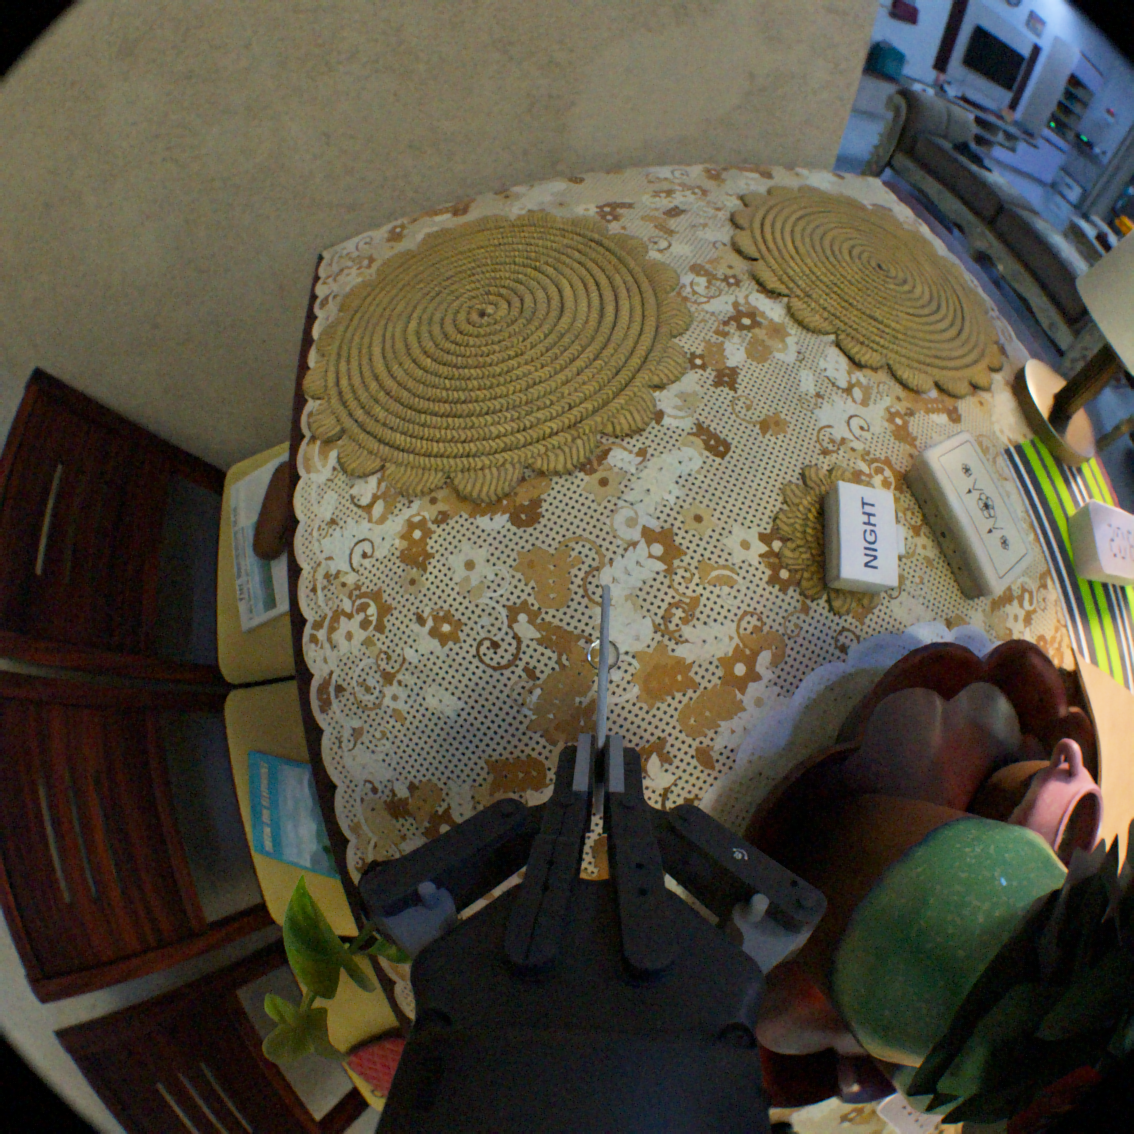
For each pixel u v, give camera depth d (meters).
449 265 0.374
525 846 0.124
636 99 0.345
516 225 0.386
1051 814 0.131
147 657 0.458
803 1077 0.137
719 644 0.266
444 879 0.101
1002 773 0.195
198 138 0.219
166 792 0.410
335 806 0.251
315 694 0.274
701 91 0.335
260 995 0.447
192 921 0.337
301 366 0.364
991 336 0.319
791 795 0.227
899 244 0.362
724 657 0.264
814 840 0.194
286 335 0.550
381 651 0.280
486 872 0.120
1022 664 0.202
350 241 0.419
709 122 0.380
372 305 0.365
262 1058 0.264
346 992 0.401
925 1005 0.065
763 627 0.267
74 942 0.146
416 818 0.247
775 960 0.074
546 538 0.294
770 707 0.252
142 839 0.336
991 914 0.072
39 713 0.253
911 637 0.254
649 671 0.265
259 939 0.543
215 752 0.684
